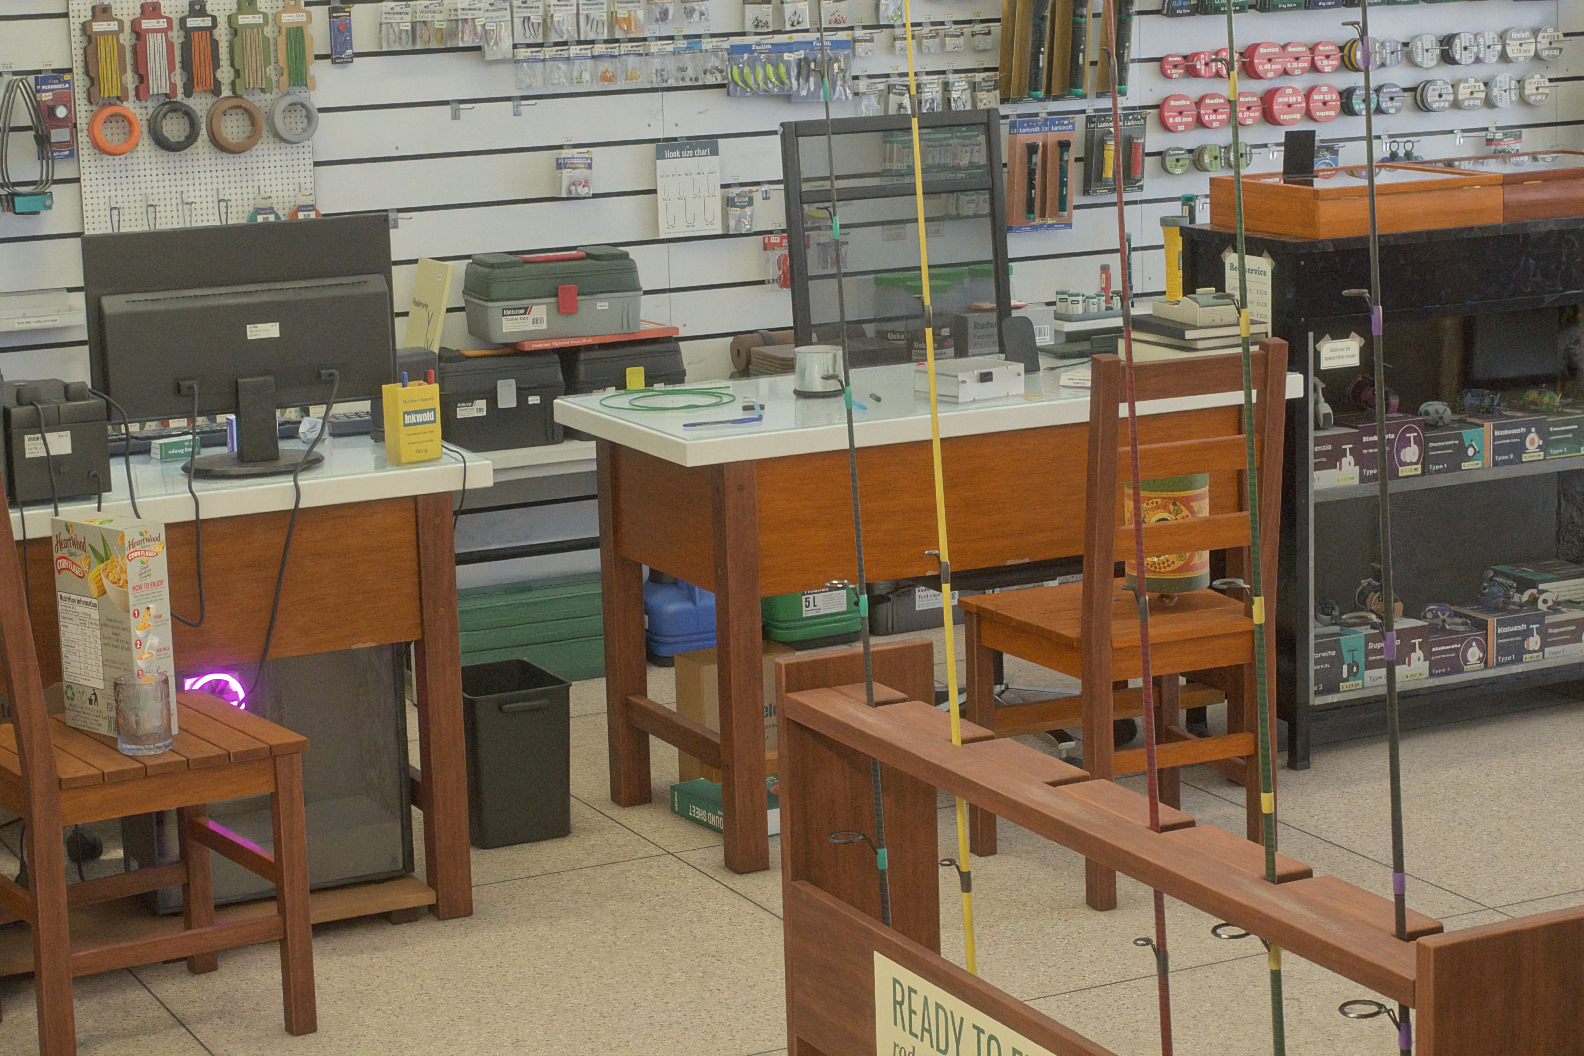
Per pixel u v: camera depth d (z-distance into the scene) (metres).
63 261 6.829
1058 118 7.713
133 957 4.878
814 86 7.481
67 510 5.161
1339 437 6.274
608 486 6.084
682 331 7.465
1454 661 6.478
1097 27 7.814
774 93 7.414
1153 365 5.335
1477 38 8.261
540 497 7.375
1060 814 2.683
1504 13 8.321
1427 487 6.363
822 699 3.082
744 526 5.656
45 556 5.175
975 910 5.518
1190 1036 4.893
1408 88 8.244
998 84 7.688
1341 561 6.721
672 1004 5.103
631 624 6.142
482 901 5.651
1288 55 8.019
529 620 7.120
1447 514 6.805
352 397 5.480
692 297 7.463
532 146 7.239
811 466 5.711
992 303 6.689
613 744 6.199
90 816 4.814
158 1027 5.072
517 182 7.237
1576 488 6.877
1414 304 6.259
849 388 2.998
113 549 4.916
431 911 5.582
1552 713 6.661
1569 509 6.904
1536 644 6.556
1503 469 6.436
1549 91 8.380
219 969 5.336
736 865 5.758
